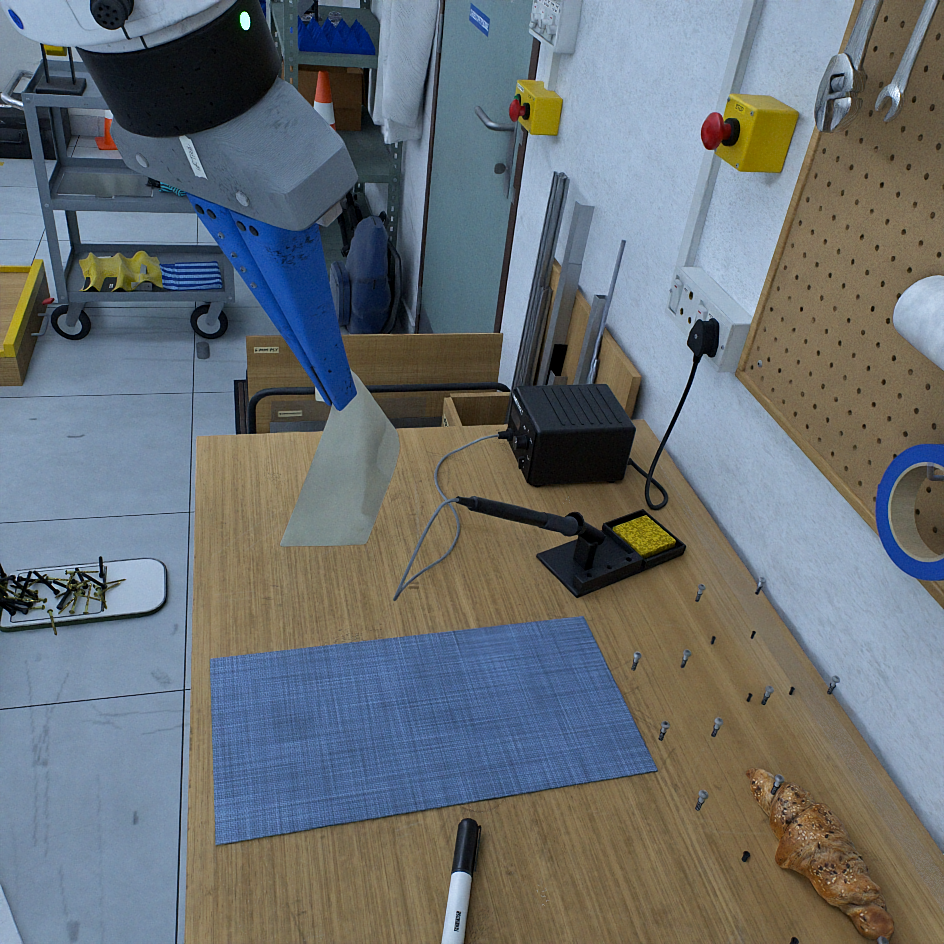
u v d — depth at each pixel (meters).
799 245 0.969
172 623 2.053
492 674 0.916
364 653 0.921
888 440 0.850
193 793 0.775
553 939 0.707
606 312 1.438
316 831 0.759
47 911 1.511
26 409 2.668
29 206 3.882
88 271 3.038
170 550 2.247
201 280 3.079
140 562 2.180
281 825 0.758
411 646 0.935
